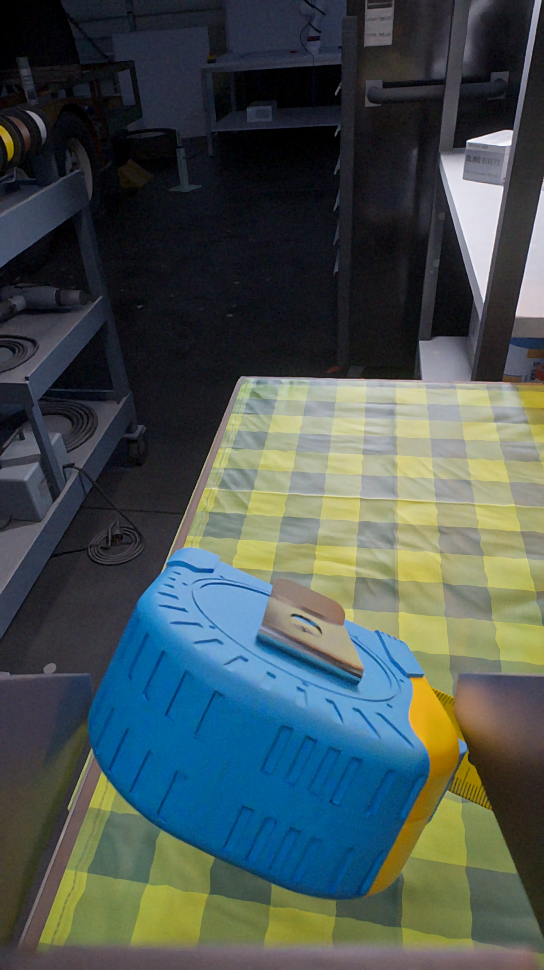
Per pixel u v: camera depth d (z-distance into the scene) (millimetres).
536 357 1081
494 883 262
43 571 1676
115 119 5120
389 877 118
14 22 3951
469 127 1669
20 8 3869
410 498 462
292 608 151
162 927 258
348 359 2158
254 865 109
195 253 3729
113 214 4584
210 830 108
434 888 262
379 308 2026
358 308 2039
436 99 1571
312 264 3432
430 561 410
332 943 249
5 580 1281
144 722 113
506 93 1608
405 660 161
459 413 549
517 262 616
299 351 2605
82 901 267
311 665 131
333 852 109
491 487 466
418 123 1683
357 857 111
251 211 4381
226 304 3066
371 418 552
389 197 1812
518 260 614
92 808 298
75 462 1654
